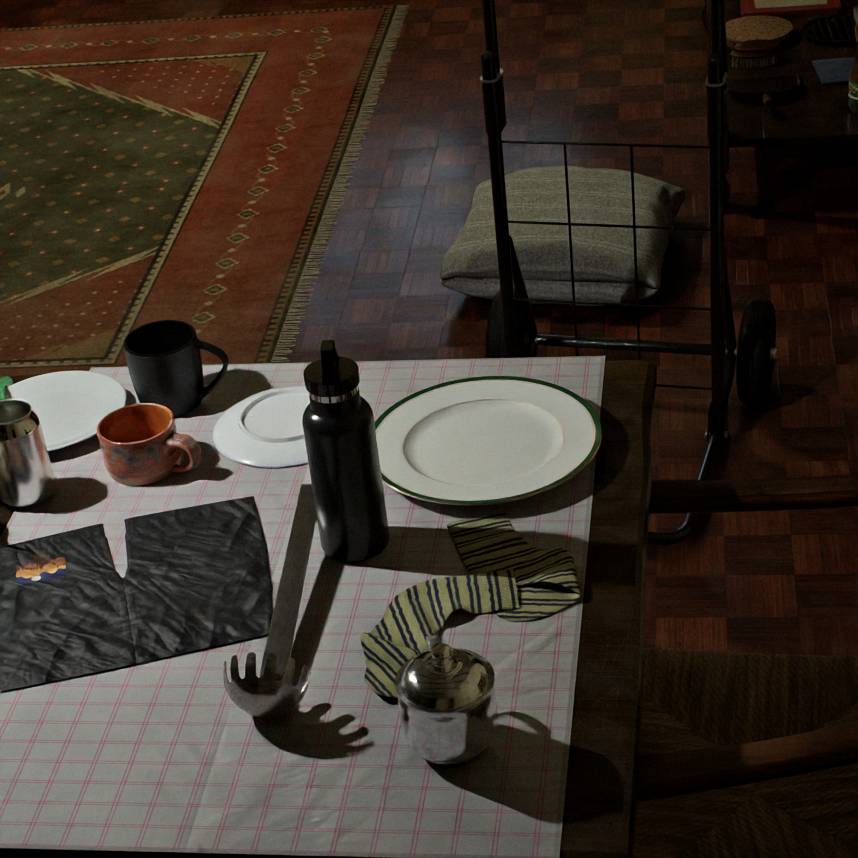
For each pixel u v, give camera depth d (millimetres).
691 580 3119
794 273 3972
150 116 5093
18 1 6068
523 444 2096
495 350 3577
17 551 2034
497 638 1823
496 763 1674
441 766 1679
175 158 4831
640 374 2212
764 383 3474
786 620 3005
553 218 3946
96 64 5480
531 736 1699
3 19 5932
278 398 2223
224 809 1662
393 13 5582
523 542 1946
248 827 1639
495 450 2091
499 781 1654
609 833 1587
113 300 4193
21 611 1941
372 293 4100
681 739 2139
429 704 1626
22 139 5053
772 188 4326
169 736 1753
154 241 4427
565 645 1803
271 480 2103
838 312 3814
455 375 2254
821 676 2193
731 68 4511
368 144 4787
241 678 1814
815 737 1754
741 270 4008
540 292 3917
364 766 1689
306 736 1732
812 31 4657
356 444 1871
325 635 1856
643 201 3989
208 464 2145
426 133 4806
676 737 2143
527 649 1804
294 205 4513
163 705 1792
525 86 5001
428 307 4018
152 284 4239
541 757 1674
